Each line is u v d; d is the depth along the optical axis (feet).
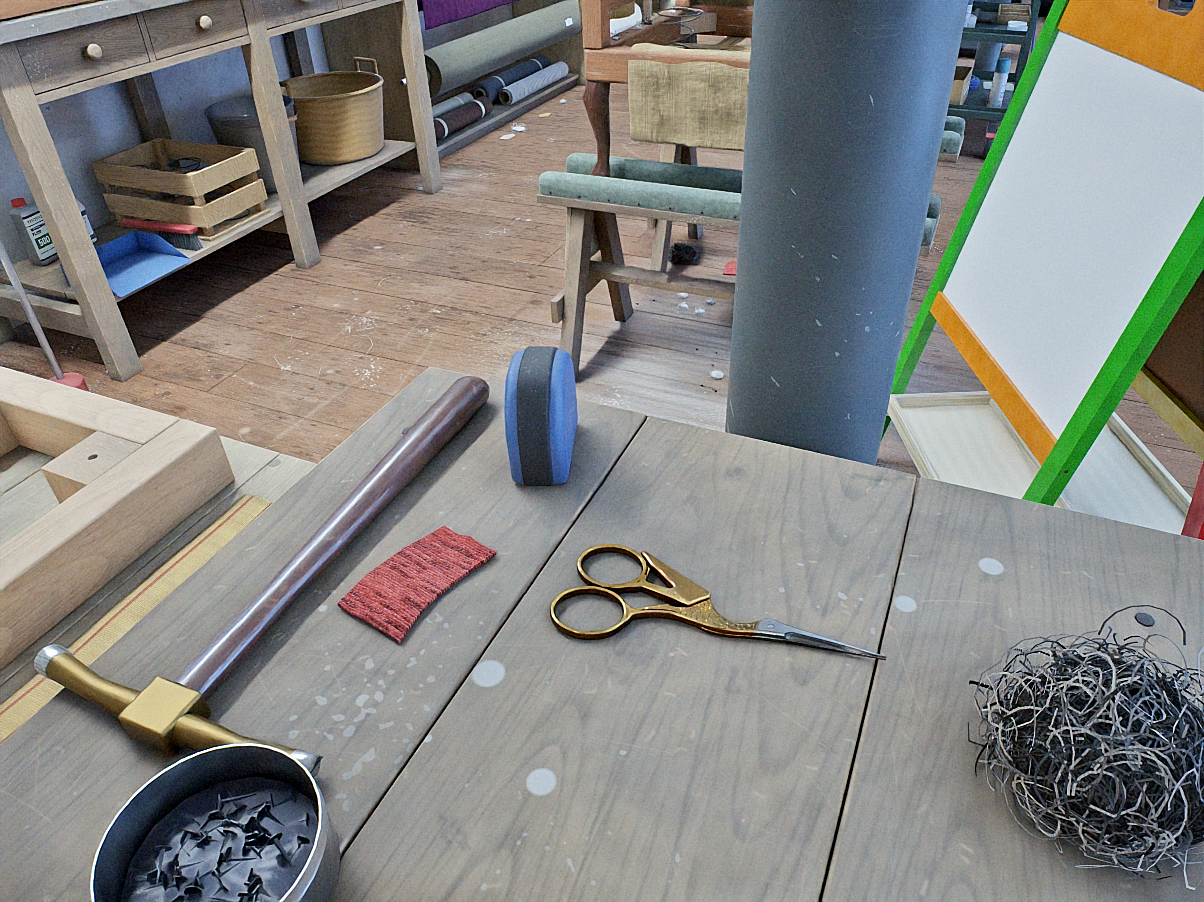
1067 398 3.869
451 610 1.320
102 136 8.577
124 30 6.538
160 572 2.231
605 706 1.168
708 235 9.498
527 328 7.834
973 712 1.139
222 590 1.368
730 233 9.528
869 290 1.569
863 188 1.447
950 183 10.695
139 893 0.923
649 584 1.330
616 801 1.052
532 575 1.380
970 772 1.066
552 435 1.481
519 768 1.093
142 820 0.982
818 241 1.516
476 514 1.505
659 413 6.633
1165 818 0.869
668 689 1.188
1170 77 3.449
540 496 1.541
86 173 8.510
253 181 8.438
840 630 1.266
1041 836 0.994
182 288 8.791
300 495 1.562
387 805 1.055
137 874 0.941
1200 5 3.300
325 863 0.938
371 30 10.719
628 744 1.118
